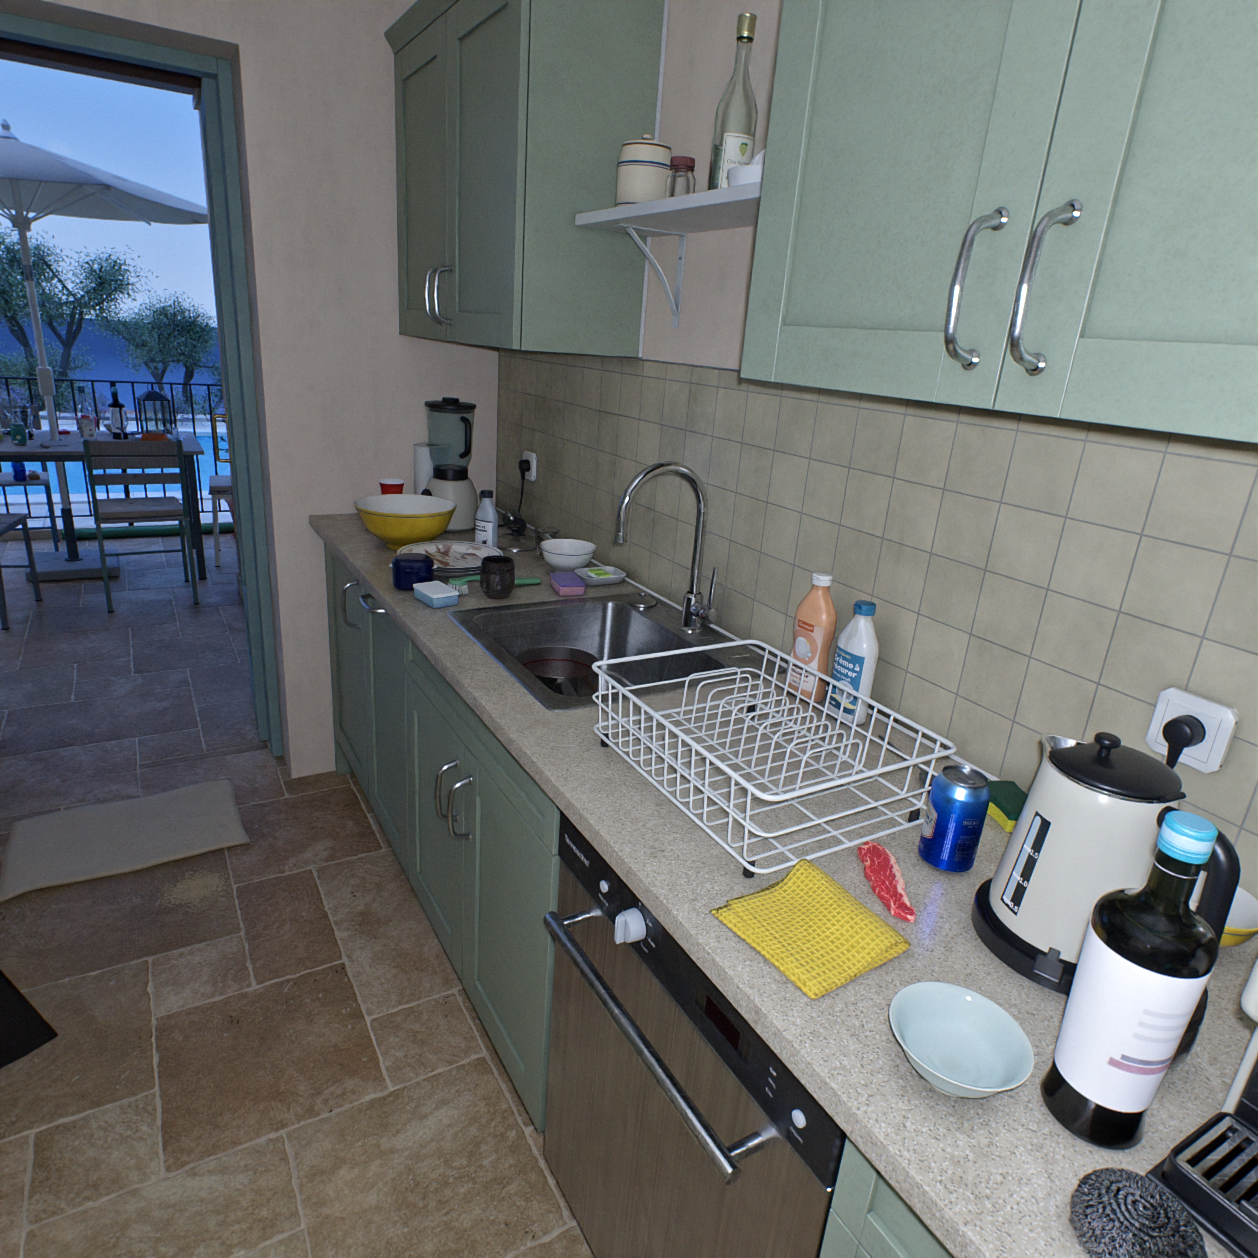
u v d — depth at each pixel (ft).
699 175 5.557
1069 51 2.349
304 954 6.700
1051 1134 2.193
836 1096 2.277
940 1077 2.181
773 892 3.041
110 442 12.954
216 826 8.199
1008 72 2.505
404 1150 5.180
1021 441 3.731
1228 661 3.108
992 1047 2.364
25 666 11.461
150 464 13.387
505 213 5.717
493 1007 5.374
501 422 8.873
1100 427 3.421
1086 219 2.355
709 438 5.730
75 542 15.461
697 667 5.505
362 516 7.105
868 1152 2.190
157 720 10.262
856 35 3.010
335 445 8.282
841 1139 2.513
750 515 5.439
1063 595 3.640
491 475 9.216
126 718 10.252
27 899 7.071
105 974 6.349
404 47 7.114
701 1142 2.850
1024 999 2.656
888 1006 2.584
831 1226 2.567
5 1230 4.569
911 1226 2.303
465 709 5.192
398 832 7.142
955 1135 2.170
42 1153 4.994
